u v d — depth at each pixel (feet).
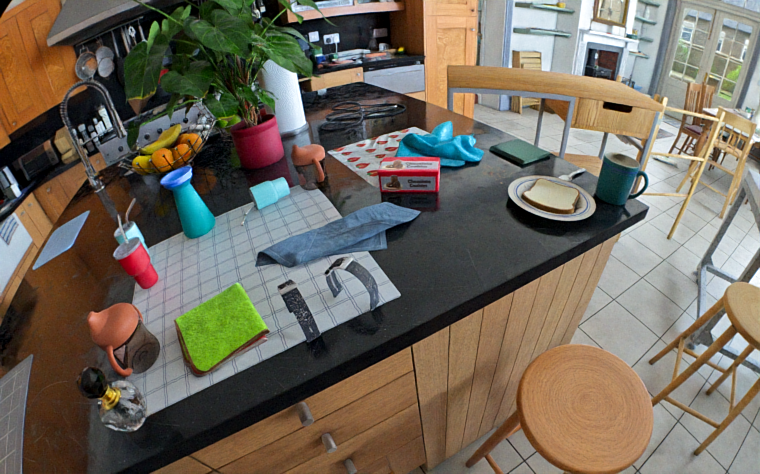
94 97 5.210
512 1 10.136
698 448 3.498
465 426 3.244
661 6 12.545
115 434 0.990
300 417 1.438
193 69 1.717
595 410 2.054
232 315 1.392
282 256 1.732
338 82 7.560
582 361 2.322
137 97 1.486
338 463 2.166
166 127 5.873
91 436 0.960
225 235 1.945
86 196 2.870
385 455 2.565
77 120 5.207
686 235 7.101
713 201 8.578
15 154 4.277
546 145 10.663
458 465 3.735
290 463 1.801
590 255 2.336
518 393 2.171
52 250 2.028
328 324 1.432
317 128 3.380
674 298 5.594
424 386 2.109
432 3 7.225
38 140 4.634
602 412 2.039
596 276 2.697
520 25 11.141
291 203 2.180
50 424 0.948
